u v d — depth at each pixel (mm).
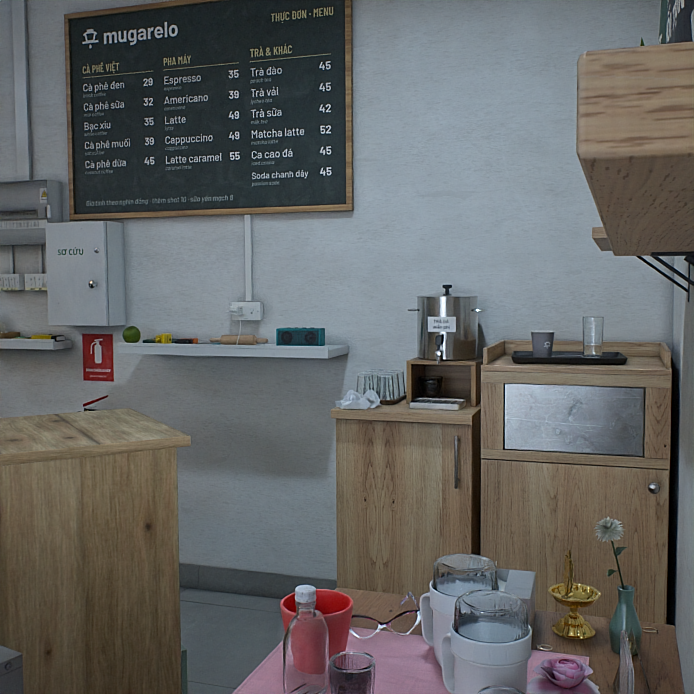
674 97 163
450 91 3020
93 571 2144
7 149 3629
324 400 3249
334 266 3200
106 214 3469
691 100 162
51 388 3639
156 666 2241
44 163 3575
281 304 3278
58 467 2087
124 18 3397
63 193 3555
